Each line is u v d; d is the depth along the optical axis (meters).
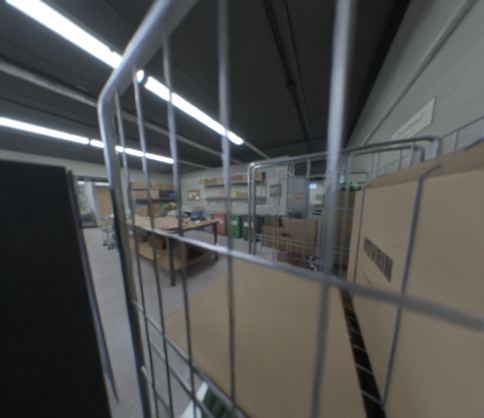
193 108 1.483
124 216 0.329
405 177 0.250
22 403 0.175
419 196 0.192
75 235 0.203
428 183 0.177
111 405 0.643
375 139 1.263
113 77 0.226
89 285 0.250
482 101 0.393
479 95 0.402
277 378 0.275
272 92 1.906
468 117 0.429
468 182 0.129
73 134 2.168
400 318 0.215
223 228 3.431
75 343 0.209
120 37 1.244
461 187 0.135
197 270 1.836
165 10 0.143
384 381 0.249
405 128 0.772
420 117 0.651
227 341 0.346
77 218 0.225
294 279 0.607
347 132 3.098
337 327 0.381
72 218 0.200
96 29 1.184
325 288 0.092
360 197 0.480
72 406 0.211
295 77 1.670
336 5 1.045
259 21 1.137
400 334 0.213
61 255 0.193
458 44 0.482
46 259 0.183
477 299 0.115
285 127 2.860
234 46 1.323
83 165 3.287
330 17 1.114
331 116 2.481
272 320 0.405
